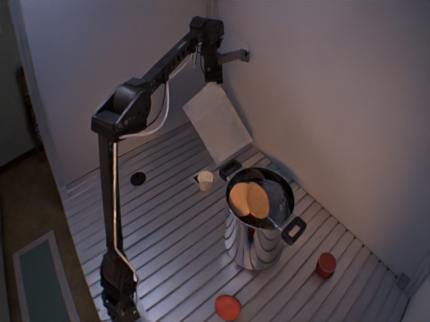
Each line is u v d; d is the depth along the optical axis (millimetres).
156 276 918
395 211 845
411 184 765
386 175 845
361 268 944
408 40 639
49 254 1953
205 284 919
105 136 558
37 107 936
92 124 570
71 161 1173
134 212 1110
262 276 928
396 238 865
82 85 1069
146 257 968
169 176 1263
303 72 1026
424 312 557
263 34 1132
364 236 997
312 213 1126
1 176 2553
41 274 1819
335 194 1073
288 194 956
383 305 823
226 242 969
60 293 1739
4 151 2547
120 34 1091
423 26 585
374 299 840
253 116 1362
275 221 1077
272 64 1148
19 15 740
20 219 2172
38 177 2570
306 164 1164
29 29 815
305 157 1157
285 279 919
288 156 1243
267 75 1194
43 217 2216
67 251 2002
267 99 1243
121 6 1037
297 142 1170
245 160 1361
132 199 1163
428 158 688
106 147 572
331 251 1007
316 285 898
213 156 1287
